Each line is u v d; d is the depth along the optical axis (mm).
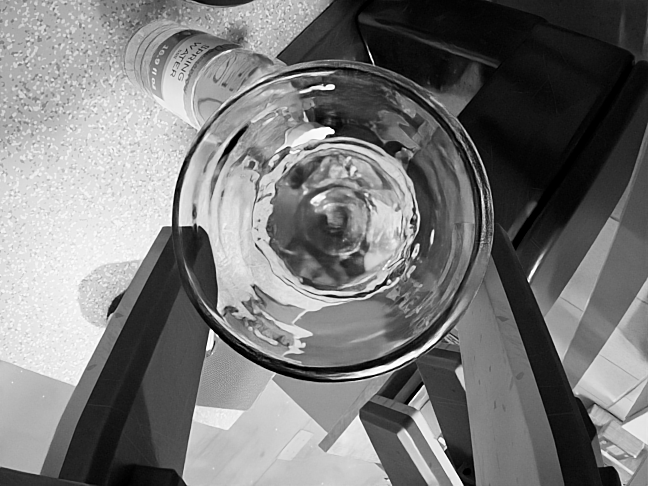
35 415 1570
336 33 454
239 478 3056
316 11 467
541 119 325
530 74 346
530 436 55
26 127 323
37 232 371
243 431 2757
